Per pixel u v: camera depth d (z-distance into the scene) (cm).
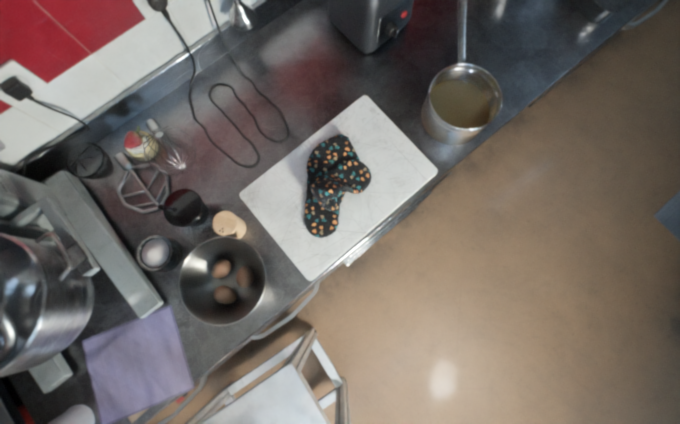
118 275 84.1
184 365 84.4
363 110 96.5
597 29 103.0
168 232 91.3
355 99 98.8
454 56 101.4
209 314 82.3
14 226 71.6
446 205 180.3
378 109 96.5
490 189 181.9
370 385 162.8
